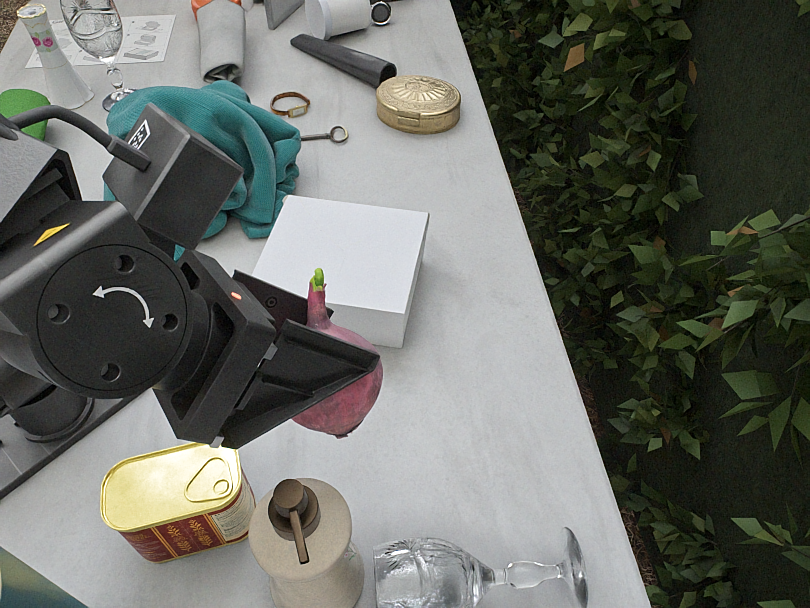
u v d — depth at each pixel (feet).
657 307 3.011
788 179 2.357
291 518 1.237
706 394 3.057
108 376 0.791
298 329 1.172
